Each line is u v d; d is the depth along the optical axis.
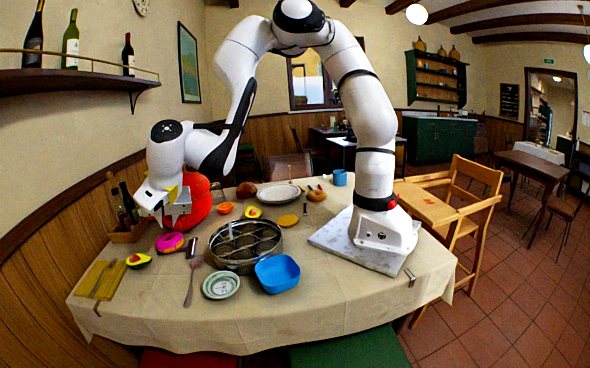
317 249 0.606
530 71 2.260
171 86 1.536
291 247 0.624
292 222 0.738
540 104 4.433
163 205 0.459
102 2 0.459
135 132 1.004
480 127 3.583
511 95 3.026
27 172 0.271
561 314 0.422
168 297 0.430
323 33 0.428
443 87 3.461
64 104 0.428
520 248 1.186
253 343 0.419
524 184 2.329
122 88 0.785
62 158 0.444
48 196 0.366
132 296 0.411
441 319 0.913
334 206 0.846
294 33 0.409
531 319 0.580
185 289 0.462
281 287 0.438
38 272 0.257
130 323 0.361
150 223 0.788
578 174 1.518
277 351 0.907
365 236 0.578
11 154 0.197
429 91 3.559
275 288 0.431
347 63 0.441
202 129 0.462
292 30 0.394
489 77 3.538
